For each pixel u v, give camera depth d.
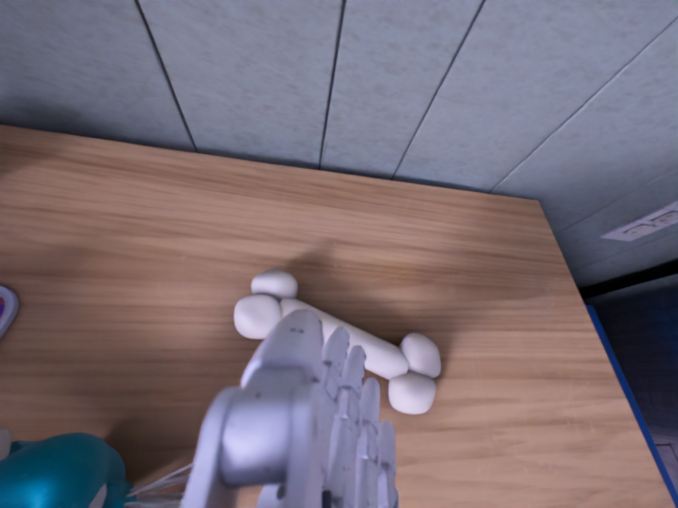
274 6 0.195
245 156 0.325
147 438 0.171
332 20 0.202
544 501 0.200
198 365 0.194
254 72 0.237
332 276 0.248
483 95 0.254
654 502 0.216
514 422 0.222
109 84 0.248
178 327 0.203
